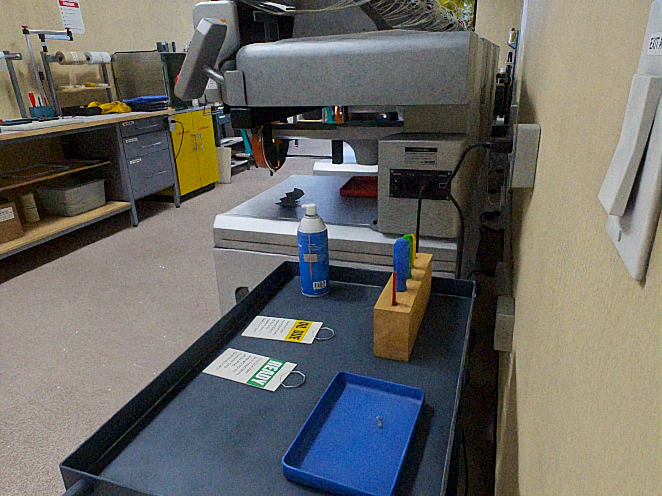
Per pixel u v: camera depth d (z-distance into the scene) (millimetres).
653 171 196
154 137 4110
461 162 987
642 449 194
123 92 4443
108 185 3987
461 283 1004
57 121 3215
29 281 3042
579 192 399
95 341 2339
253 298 998
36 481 1562
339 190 1611
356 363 805
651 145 203
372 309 977
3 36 3474
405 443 631
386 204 1167
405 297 818
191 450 637
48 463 1629
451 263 1171
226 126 6283
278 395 735
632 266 211
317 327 913
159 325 2459
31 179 3243
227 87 1169
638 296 216
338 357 823
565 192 482
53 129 3115
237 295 1447
